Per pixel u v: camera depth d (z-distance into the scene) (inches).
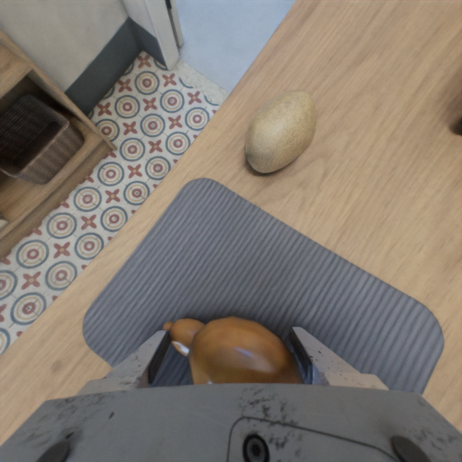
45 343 5.88
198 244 5.97
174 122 48.79
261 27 51.70
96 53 45.67
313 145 6.52
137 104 50.09
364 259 5.80
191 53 51.67
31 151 43.17
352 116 6.60
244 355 3.89
